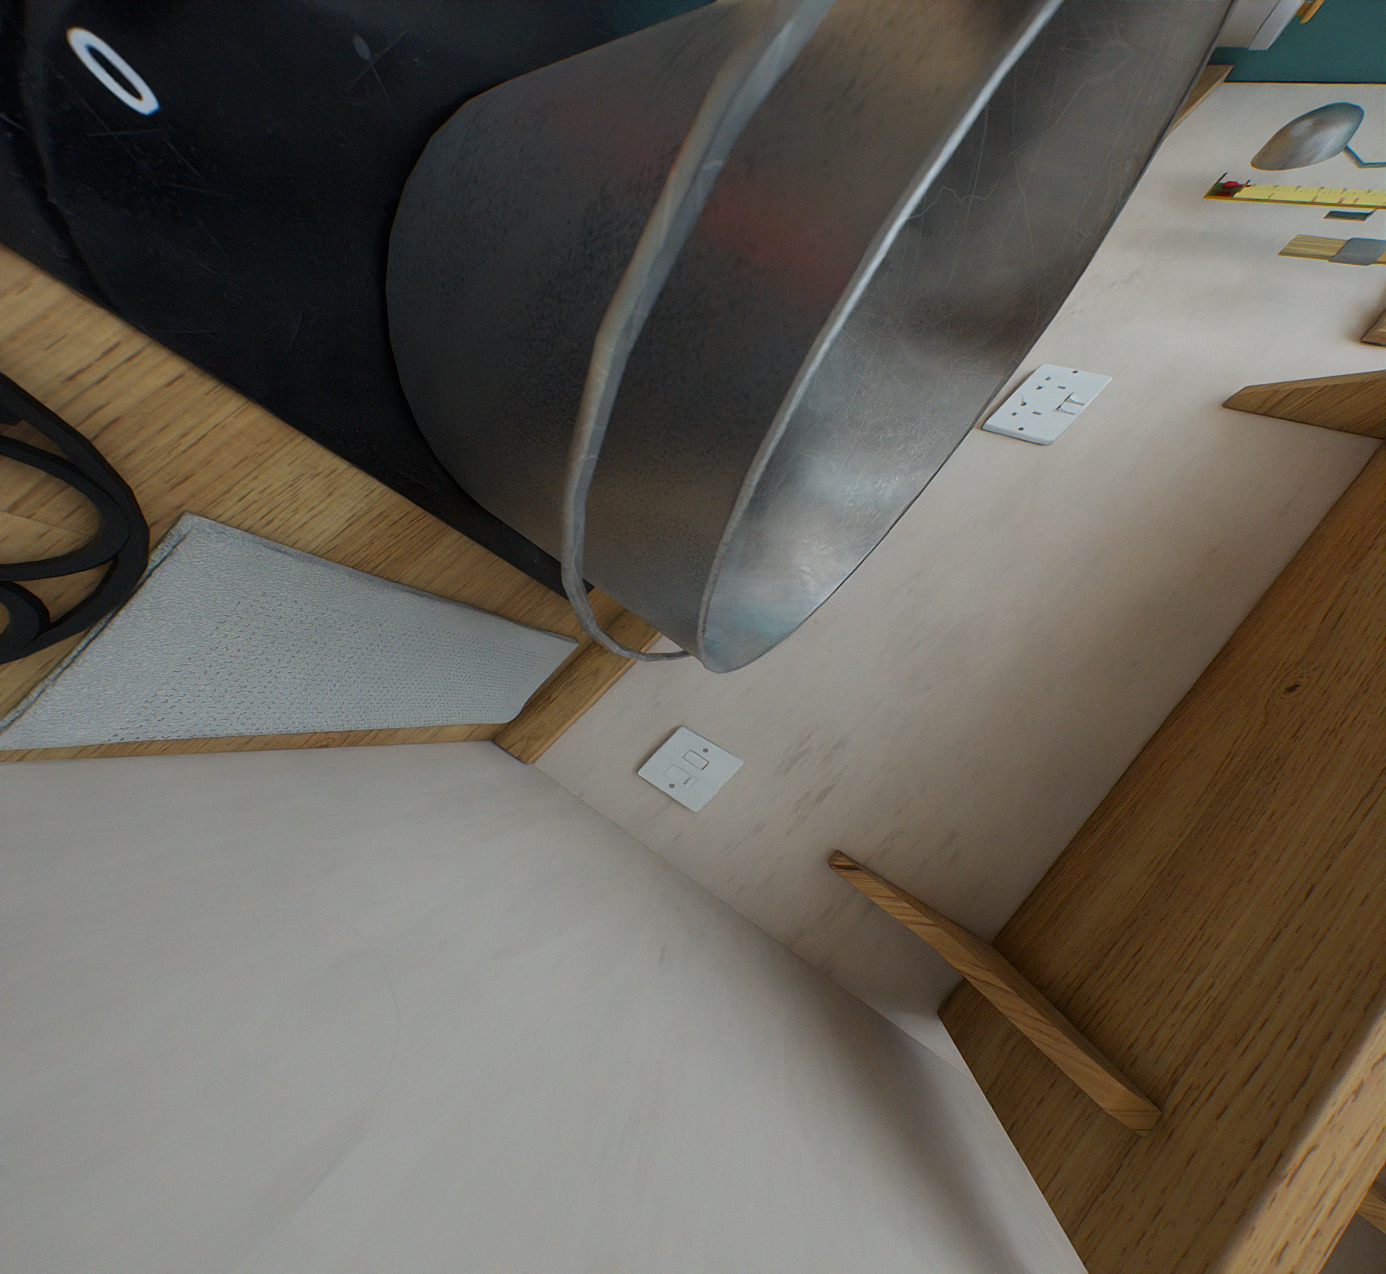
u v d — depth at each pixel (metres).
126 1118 0.105
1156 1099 0.200
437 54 0.128
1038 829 0.369
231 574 0.175
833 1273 0.153
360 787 0.275
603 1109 0.165
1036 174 0.157
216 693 0.206
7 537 0.133
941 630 0.440
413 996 0.169
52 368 0.119
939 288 0.218
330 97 0.120
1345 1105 0.161
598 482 0.122
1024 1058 0.260
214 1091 0.117
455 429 0.165
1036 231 0.178
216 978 0.141
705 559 0.111
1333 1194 0.154
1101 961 0.266
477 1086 0.151
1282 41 0.586
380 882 0.213
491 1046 0.166
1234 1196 0.162
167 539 0.158
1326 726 0.264
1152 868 0.285
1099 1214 0.187
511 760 0.449
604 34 0.151
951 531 0.475
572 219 0.099
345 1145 0.120
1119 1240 0.177
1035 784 0.381
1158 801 0.320
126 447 0.138
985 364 0.245
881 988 0.352
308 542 0.197
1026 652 0.419
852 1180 0.192
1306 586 0.362
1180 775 0.322
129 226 0.111
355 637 0.242
